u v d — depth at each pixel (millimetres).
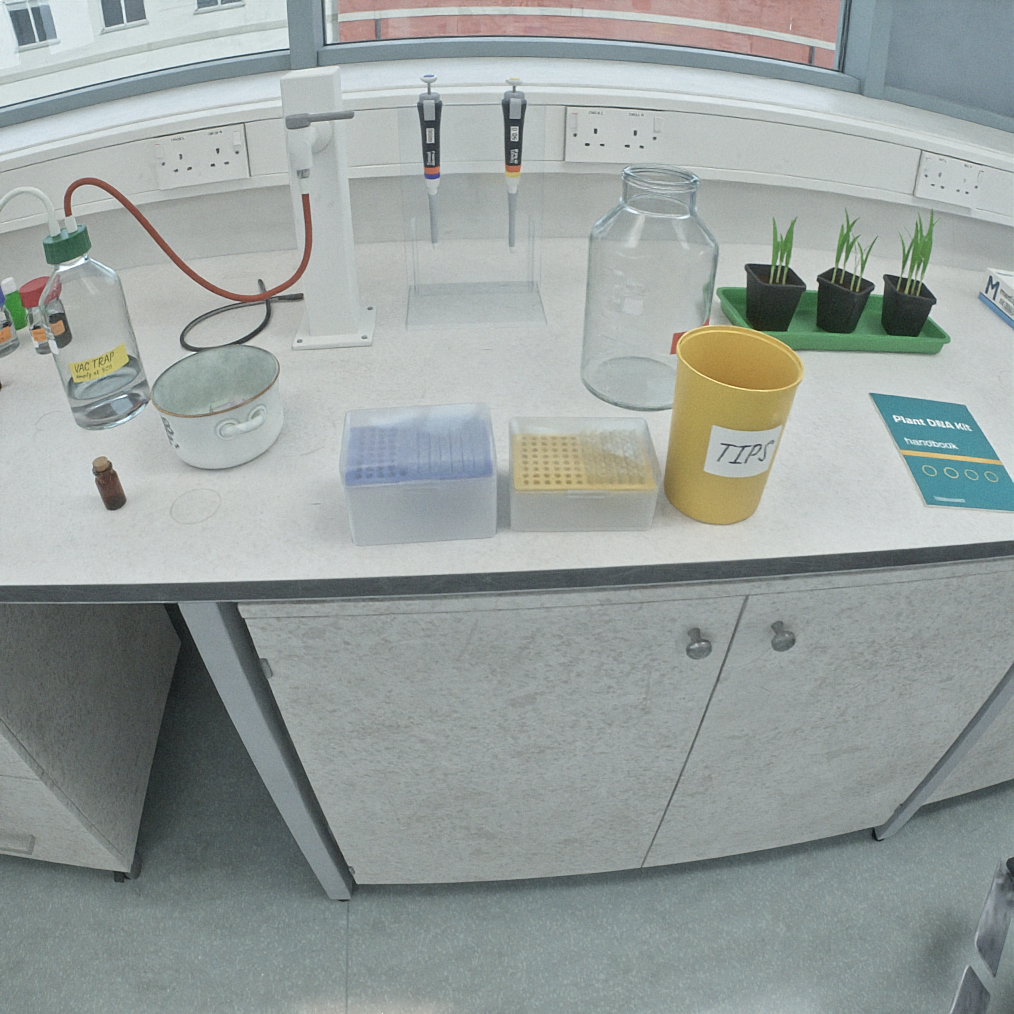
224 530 653
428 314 966
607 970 1135
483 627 716
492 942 1179
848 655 804
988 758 1143
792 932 1163
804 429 781
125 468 722
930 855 1247
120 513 669
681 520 668
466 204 1136
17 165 927
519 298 1004
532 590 682
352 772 892
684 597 705
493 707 809
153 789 1375
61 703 1007
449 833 1029
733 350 650
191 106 999
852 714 900
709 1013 1058
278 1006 1062
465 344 904
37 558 621
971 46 1258
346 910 1216
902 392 851
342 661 738
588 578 632
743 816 1082
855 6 1222
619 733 867
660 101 978
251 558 627
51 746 956
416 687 775
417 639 721
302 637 710
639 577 636
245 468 721
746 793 1023
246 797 1381
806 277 1106
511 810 988
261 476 711
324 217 804
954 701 922
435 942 1177
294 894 1233
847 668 823
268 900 1219
